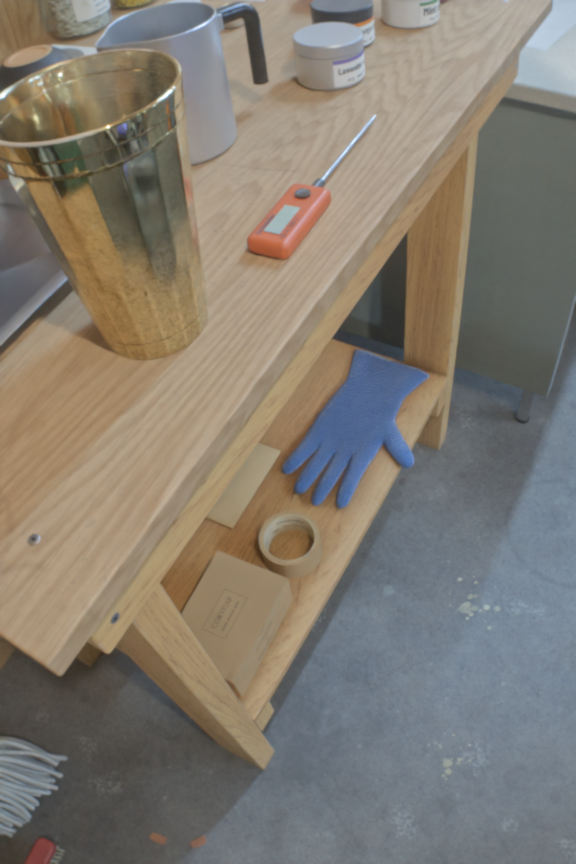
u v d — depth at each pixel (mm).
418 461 1406
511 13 701
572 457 1371
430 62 623
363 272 558
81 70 333
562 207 1000
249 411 389
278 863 963
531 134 935
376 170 505
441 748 1052
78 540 331
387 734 1077
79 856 987
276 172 516
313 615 976
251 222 478
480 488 1351
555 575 1217
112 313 367
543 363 1271
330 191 492
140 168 296
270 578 936
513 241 1099
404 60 630
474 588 1222
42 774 1036
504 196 1042
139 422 374
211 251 461
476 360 1361
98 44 462
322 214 475
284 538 1060
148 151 292
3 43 765
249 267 446
